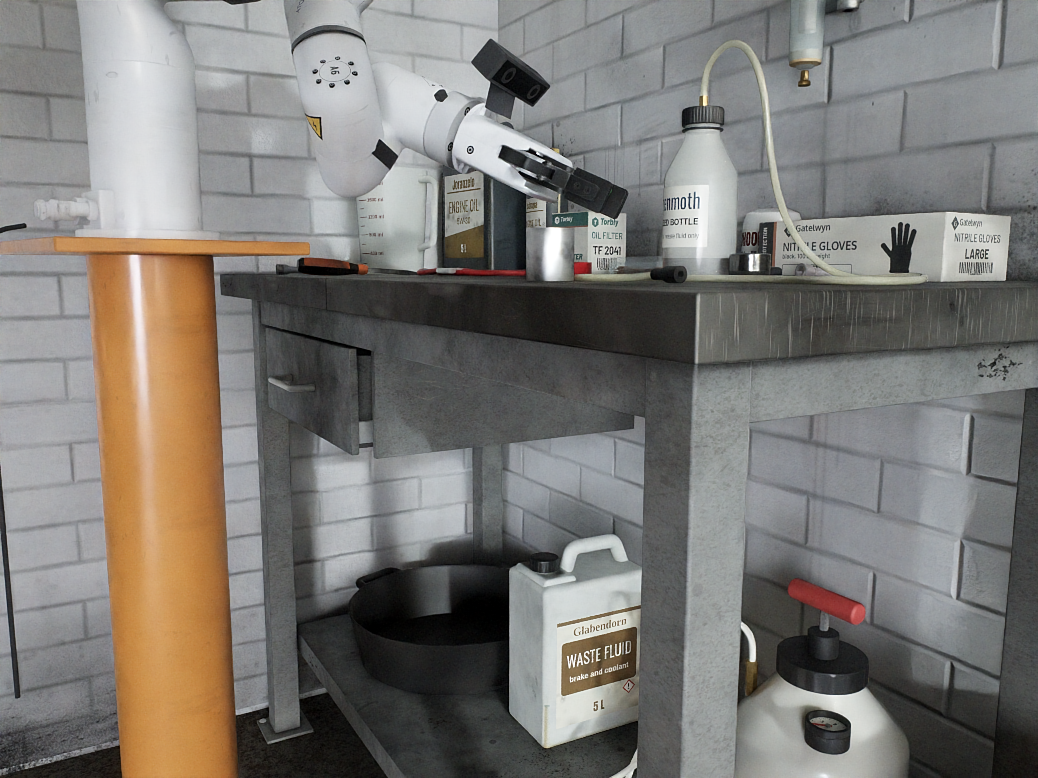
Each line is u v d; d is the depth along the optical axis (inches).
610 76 58.79
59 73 56.30
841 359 23.51
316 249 66.43
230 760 33.99
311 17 36.94
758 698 37.21
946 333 22.23
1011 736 32.86
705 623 21.82
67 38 56.29
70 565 60.34
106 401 30.35
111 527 31.13
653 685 22.89
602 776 46.69
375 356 44.06
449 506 75.27
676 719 22.13
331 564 70.32
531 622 49.44
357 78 32.00
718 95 49.88
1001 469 36.67
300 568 69.00
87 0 28.61
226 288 60.42
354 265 52.55
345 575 71.07
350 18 37.71
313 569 69.58
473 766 47.60
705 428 20.98
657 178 55.19
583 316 21.47
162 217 29.83
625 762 48.02
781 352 19.21
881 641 42.62
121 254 29.32
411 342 36.46
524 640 50.36
